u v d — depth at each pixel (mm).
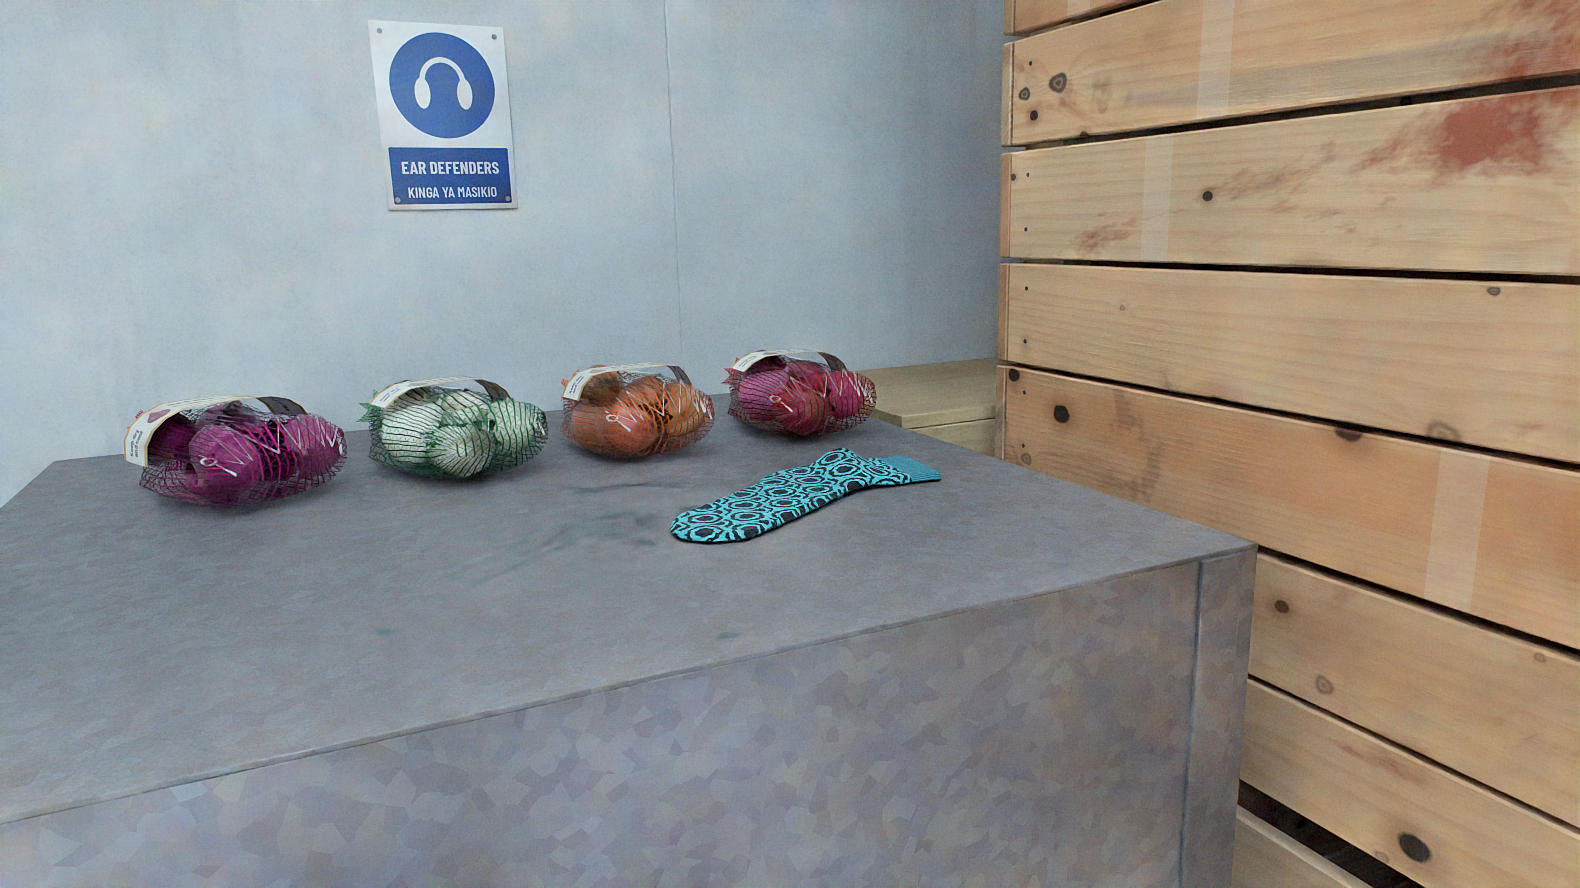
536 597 683
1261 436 876
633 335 1425
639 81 1362
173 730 511
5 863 443
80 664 594
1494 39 671
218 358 1210
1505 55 666
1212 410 921
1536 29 648
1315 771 865
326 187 1225
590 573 728
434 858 527
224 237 1190
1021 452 1186
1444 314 722
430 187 1272
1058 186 1074
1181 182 923
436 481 1008
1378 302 766
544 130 1321
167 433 929
